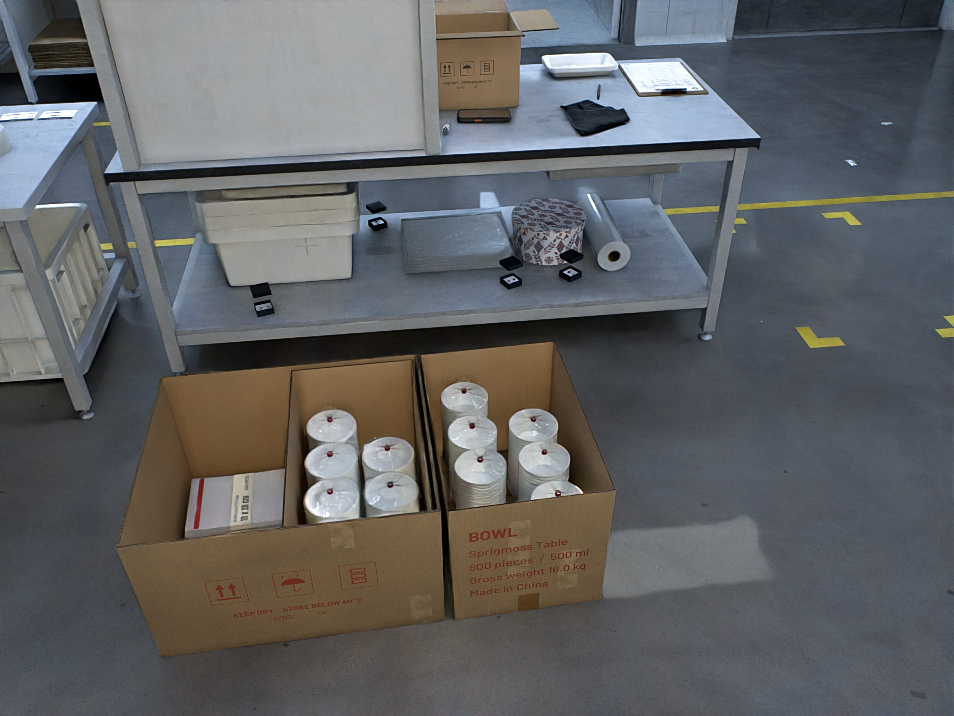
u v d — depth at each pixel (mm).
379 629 1904
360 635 1892
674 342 2799
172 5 2047
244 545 1680
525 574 1864
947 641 1870
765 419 2481
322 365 2117
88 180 3857
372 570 1780
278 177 2295
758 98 4674
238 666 1831
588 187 3765
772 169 3909
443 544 2005
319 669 1824
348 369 2119
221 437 2200
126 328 2885
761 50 5386
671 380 2634
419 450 2087
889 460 2338
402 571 1797
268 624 1836
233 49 2124
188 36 2093
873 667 1819
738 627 1903
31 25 5020
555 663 1832
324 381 2129
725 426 2457
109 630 1907
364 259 2878
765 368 2681
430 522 1719
